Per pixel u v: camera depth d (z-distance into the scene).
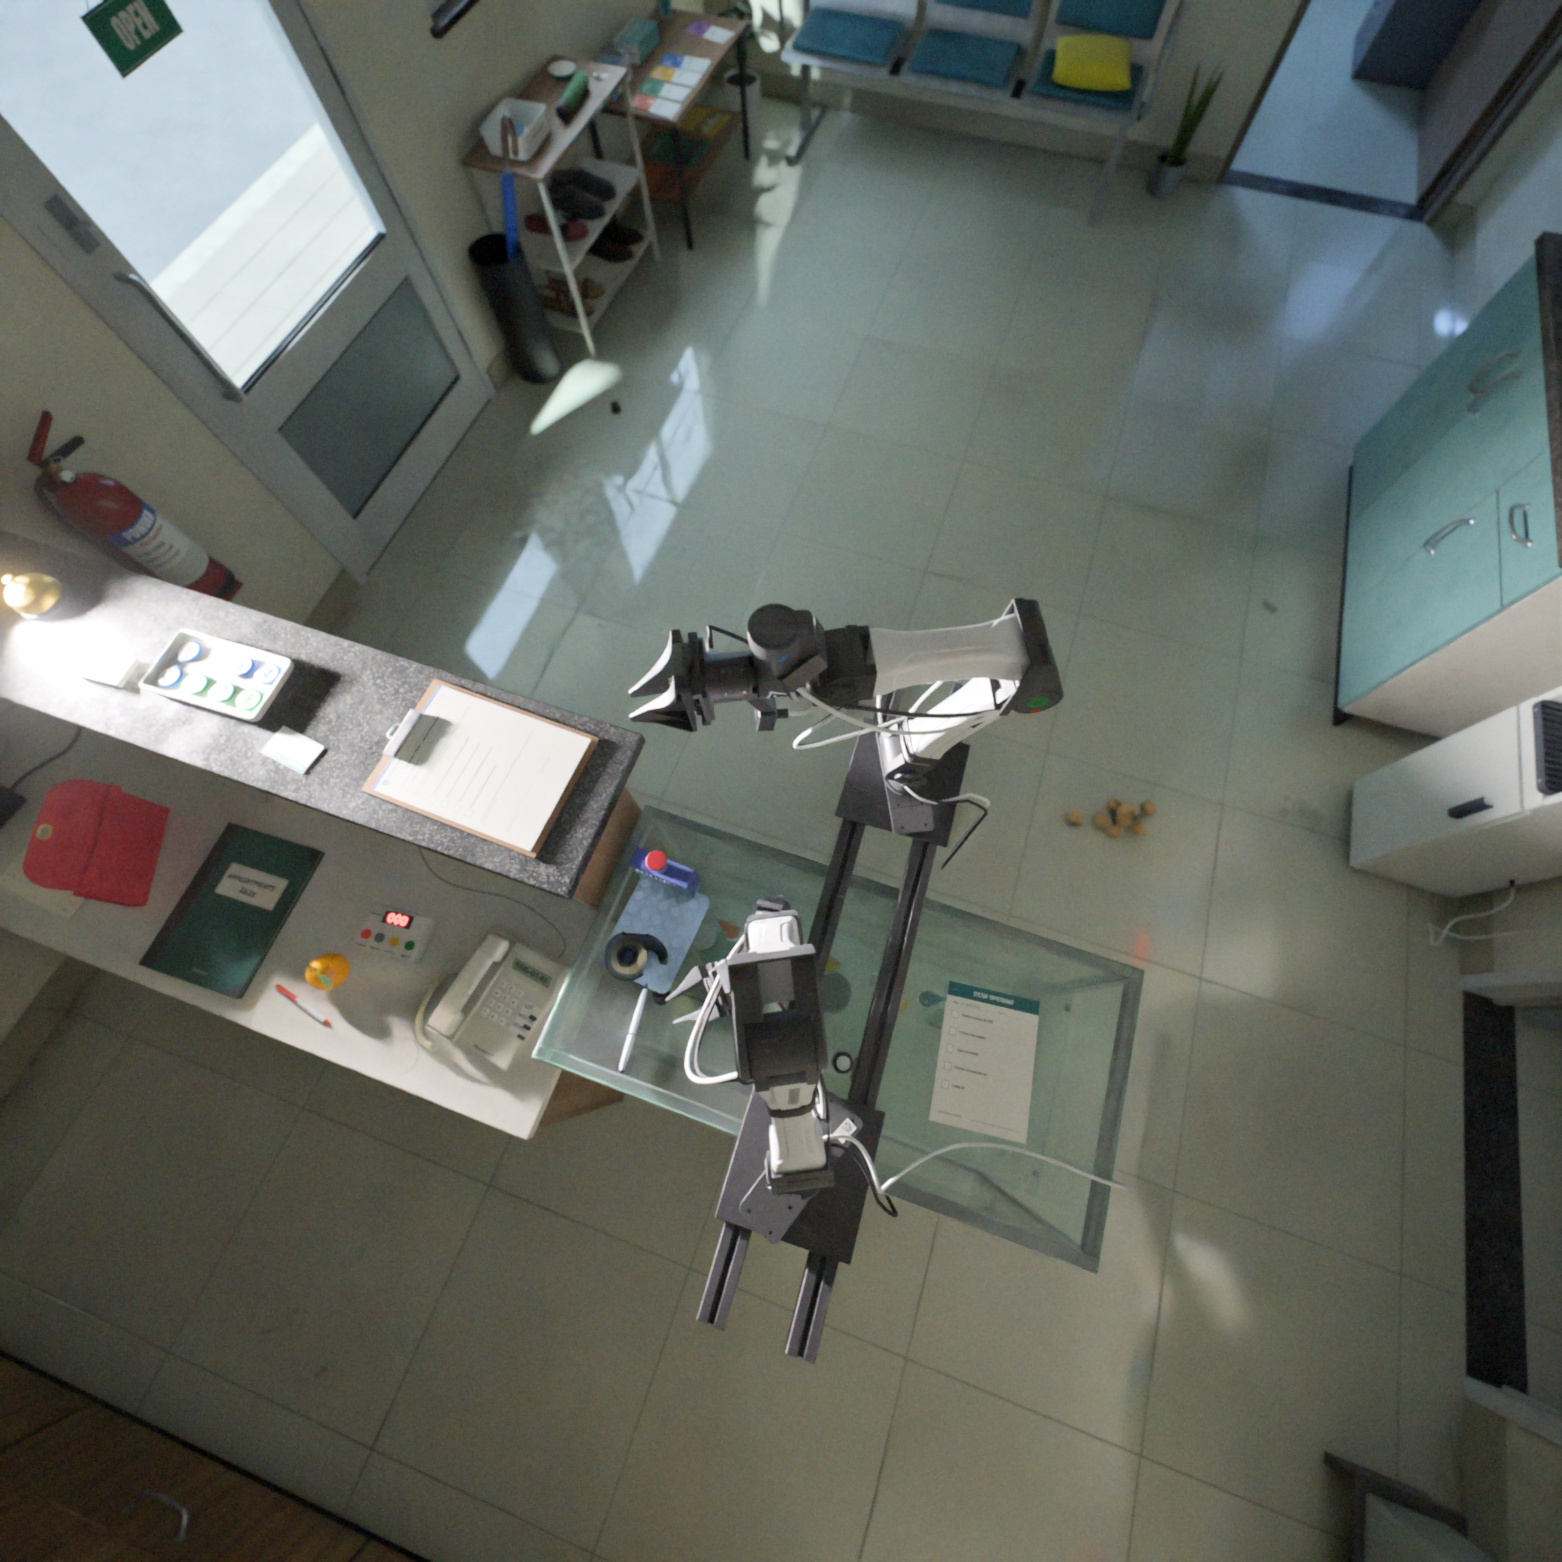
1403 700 2.133
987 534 2.642
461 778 1.106
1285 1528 1.591
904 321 3.078
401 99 2.137
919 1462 1.633
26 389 1.525
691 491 2.718
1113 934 2.087
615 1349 1.712
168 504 1.863
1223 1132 1.891
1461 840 1.813
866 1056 1.006
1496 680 1.945
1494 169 3.100
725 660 0.748
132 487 1.772
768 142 3.574
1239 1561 1.570
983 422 2.856
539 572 2.574
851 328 3.061
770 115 3.663
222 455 1.956
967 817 2.224
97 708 1.156
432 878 1.375
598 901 1.182
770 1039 0.668
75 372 1.595
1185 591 2.547
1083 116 2.972
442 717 1.146
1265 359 2.994
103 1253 1.784
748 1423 1.659
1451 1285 1.763
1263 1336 1.723
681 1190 1.838
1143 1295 1.754
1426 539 2.093
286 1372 1.694
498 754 1.121
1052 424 2.852
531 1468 1.628
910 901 1.097
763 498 2.706
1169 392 2.920
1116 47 2.916
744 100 3.294
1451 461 2.093
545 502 2.697
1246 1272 1.773
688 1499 1.608
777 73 3.631
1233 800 2.246
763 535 2.639
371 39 1.997
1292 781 2.271
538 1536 1.584
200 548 1.845
